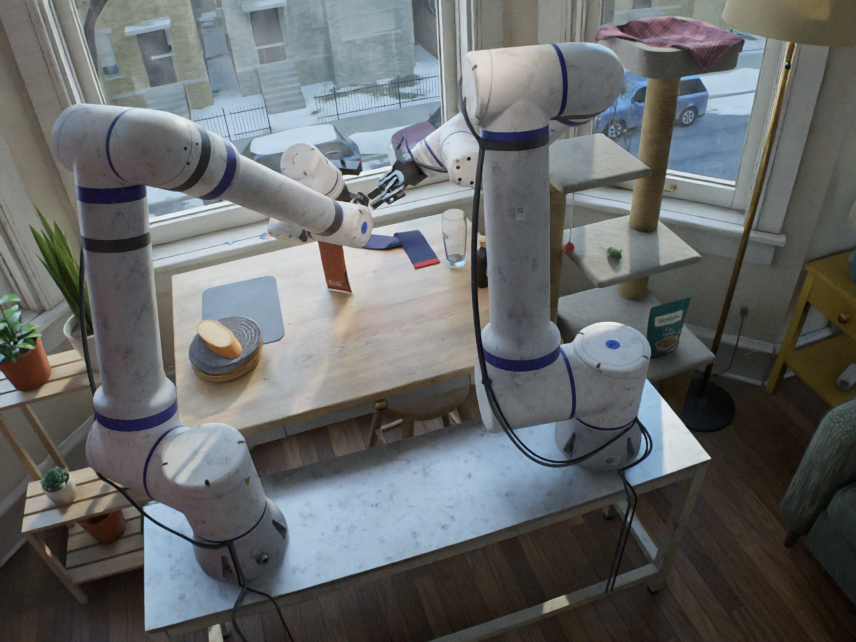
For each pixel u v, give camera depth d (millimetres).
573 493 1390
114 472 1224
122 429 1178
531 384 1264
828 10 1330
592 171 1679
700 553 1904
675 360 1947
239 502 1177
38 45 1639
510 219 1125
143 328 1146
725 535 1943
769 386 2375
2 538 1977
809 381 2182
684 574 1856
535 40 2056
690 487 1486
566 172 1683
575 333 2074
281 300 1778
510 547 1973
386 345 1608
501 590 1864
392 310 1714
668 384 2056
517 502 1382
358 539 1335
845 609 1713
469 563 1940
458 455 1492
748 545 1909
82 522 1884
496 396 1279
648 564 1749
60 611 1861
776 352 2316
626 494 1411
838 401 2099
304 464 2274
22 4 1566
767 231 2058
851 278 1953
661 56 1481
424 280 1810
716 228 2106
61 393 1664
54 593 1909
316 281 1838
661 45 1579
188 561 1310
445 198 2345
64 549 2035
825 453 1565
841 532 1551
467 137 1626
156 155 947
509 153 1069
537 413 1300
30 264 1862
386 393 1495
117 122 967
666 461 1437
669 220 2167
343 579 1274
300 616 1834
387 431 2371
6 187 1733
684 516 1567
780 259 2112
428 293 1762
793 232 2037
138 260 1099
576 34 1995
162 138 944
